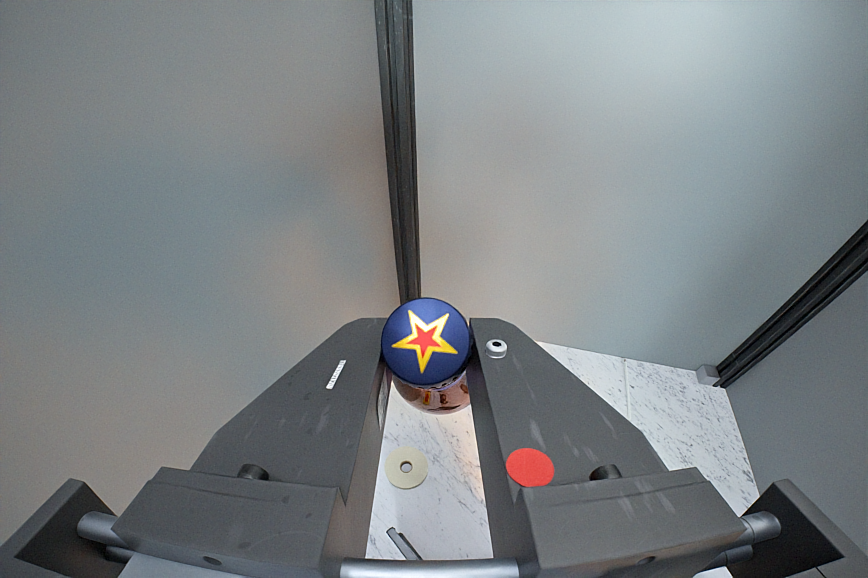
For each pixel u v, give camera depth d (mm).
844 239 350
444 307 89
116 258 138
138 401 162
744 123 313
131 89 123
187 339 197
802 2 211
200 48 151
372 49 347
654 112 348
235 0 160
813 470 361
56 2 81
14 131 83
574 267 570
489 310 716
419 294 722
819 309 407
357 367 84
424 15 344
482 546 440
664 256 491
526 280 626
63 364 118
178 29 134
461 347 86
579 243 531
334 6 254
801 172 321
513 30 332
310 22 233
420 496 502
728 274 468
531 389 75
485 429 76
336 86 302
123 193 135
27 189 92
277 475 51
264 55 200
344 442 60
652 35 288
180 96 150
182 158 164
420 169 518
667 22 273
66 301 116
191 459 208
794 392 434
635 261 518
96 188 121
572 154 427
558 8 300
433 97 424
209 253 205
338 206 376
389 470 521
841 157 288
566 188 469
